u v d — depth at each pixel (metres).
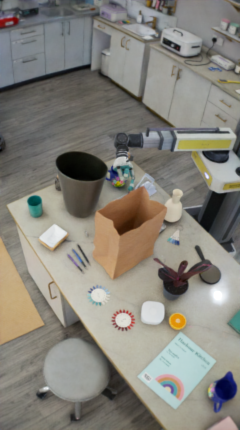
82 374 1.518
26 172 3.060
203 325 1.403
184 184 3.110
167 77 3.325
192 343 1.339
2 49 3.535
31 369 1.910
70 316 1.953
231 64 2.995
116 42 3.776
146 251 1.576
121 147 1.615
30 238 1.648
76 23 3.868
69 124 3.604
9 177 3.002
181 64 3.075
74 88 4.149
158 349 1.321
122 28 3.601
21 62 3.820
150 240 1.485
